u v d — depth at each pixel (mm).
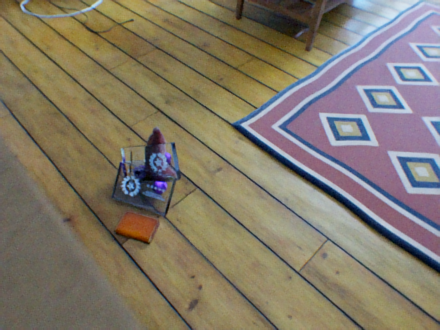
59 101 1266
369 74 1396
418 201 953
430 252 845
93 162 1055
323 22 1741
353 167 1040
